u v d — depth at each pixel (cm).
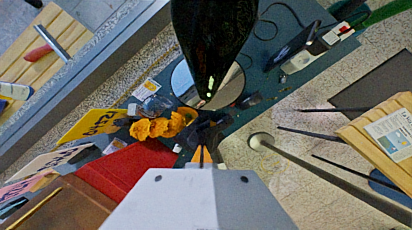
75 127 22.7
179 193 6.3
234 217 5.0
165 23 29.3
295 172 90.3
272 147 69.5
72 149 29.8
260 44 30.3
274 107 83.0
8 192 30.5
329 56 30.2
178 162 36.3
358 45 29.5
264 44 30.2
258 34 29.9
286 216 5.1
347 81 78.8
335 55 30.1
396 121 38.3
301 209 95.2
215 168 9.6
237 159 90.3
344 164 87.9
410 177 41.7
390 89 77.9
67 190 14.1
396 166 41.2
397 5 22.3
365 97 79.3
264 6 28.9
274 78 31.5
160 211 5.3
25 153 37.6
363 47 75.2
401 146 39.5
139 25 26.0
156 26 28.5
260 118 84.6
